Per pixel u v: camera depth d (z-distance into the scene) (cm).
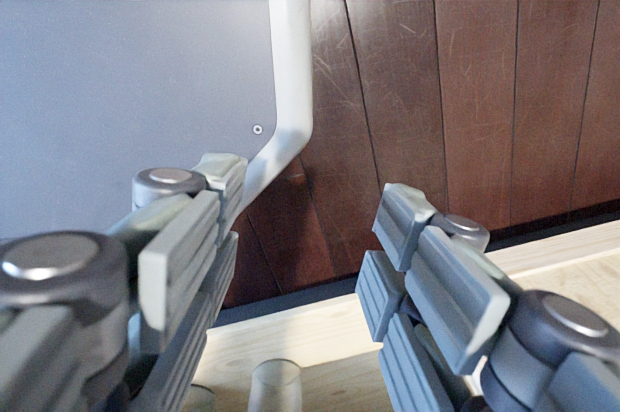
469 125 52.6
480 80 49.4
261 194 54.8
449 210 60.0
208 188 7.5
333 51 45.5
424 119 51.4
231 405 62.1
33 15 19.5
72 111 22.2
